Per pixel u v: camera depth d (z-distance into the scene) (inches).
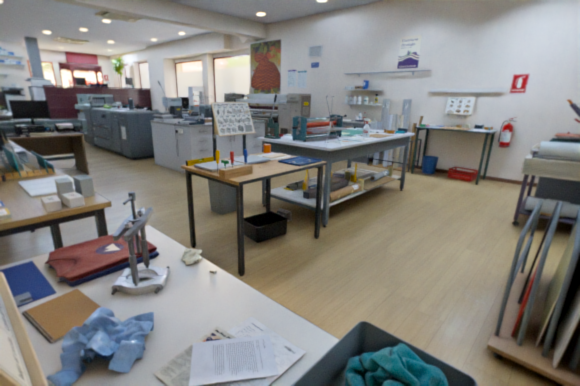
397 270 105.59
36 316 37.26
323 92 307.95
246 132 122.90
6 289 26.12
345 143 140.69
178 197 178.57
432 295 92.24
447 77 231.82
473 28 215.56
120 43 480.88
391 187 204.13
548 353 67.49
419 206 168.74
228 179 93.57
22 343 20.62
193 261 50.65
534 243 126.73
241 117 122.17
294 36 318.24
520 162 212.11
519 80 204.27
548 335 65.29
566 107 192.23
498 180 222.19
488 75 214.81
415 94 249.57
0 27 390.85
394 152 270.83
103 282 44.65
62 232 131.13
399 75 255.15
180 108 254.52
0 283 27.06
